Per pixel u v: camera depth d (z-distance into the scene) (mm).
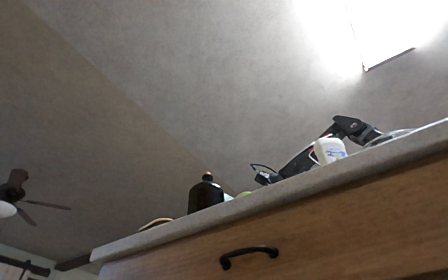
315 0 1694
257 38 1874
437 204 374
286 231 480
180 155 2767
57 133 2511
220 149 2709
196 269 543
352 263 391
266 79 2120
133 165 2874
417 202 389
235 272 490
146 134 2540
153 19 1766
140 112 2343
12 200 2758
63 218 3701
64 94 2189
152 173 2980
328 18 1778
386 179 434
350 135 901
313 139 2625
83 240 4228
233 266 499
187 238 635
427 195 387
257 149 2718
